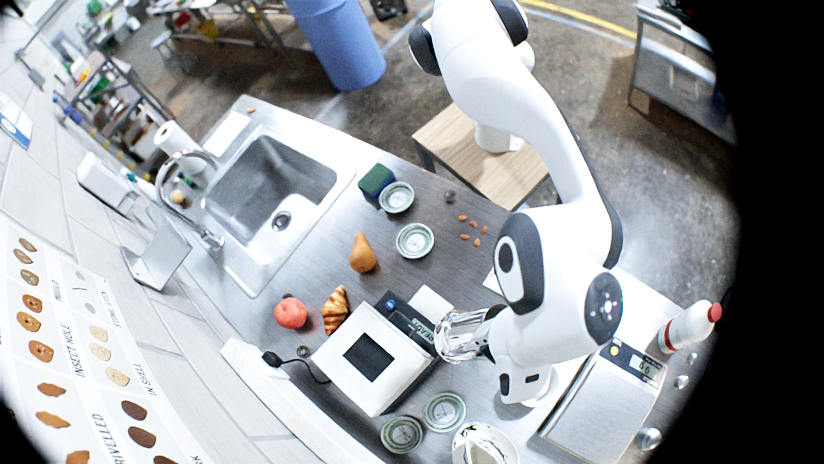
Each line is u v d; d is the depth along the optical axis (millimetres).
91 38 7040
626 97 1813
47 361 259
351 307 918
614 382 516
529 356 339
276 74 3286
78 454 183
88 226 741
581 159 383
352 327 744
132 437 275
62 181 803
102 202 1017
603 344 257
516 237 340
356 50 2434
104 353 381
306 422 600
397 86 2593
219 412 500
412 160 2214
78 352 329
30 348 247
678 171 1440
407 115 2412
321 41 2353
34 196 560
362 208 1057
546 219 334
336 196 1107
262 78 3347
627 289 652
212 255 1179
